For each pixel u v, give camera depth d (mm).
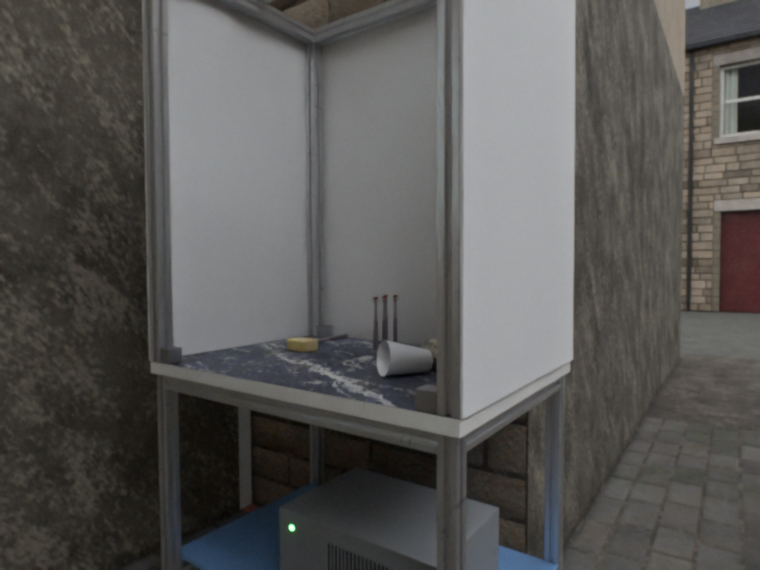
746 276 10387
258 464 2029
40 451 1430
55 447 1462
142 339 1674
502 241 873
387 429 858
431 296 1476
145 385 1685
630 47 2605
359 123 1608
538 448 1470
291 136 1638
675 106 4525
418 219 1494
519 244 940
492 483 1458
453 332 767
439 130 769
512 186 907
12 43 1356
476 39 777
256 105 1519
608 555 1681
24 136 1384
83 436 1525
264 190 1551
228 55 1434
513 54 900
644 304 3148
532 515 1437
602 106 2085
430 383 1003
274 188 1583
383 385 988
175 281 1313
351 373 1101
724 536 1792
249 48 1494
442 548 802
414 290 1510
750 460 2499
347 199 1647
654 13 3327
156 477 1722
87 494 1537
